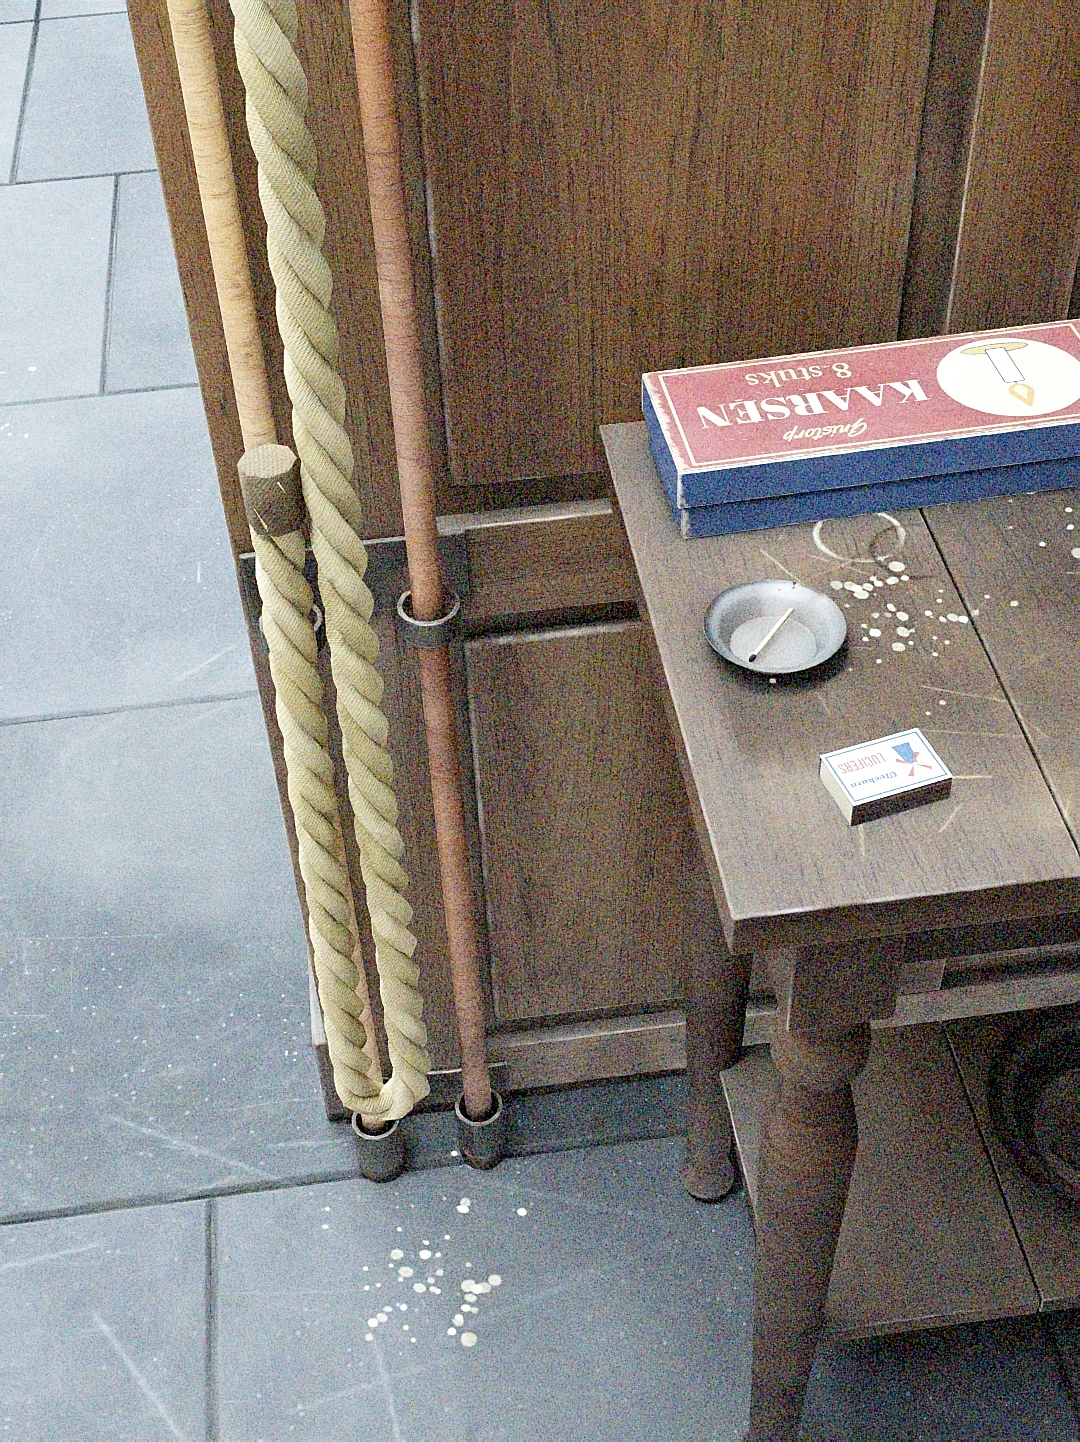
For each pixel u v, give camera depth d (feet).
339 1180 5.383
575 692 4.433
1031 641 3.203
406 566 4.060
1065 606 3.266
